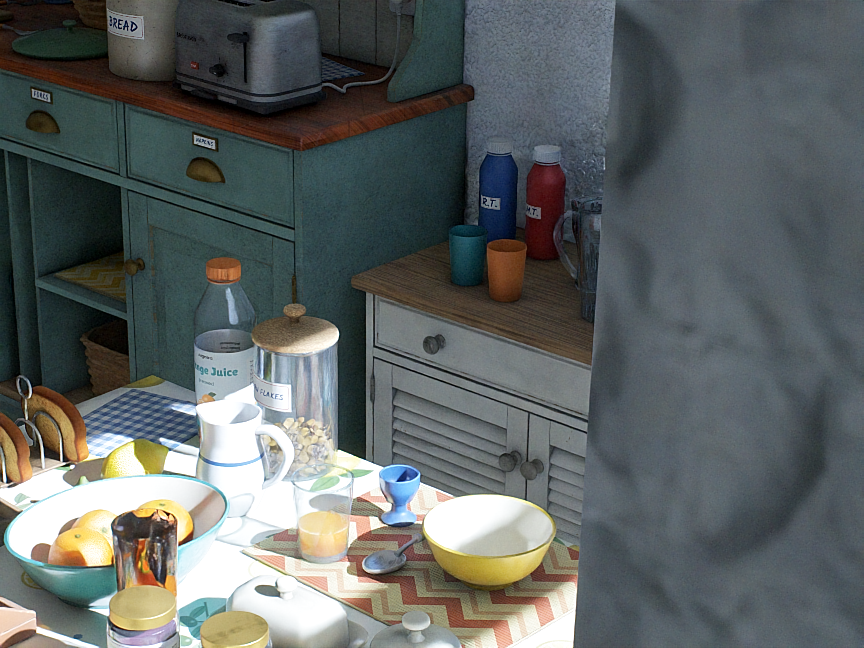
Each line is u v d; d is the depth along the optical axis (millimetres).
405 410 3530
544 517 2179
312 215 3485
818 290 99
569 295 3401
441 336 3397
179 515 2161
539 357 3259
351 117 3500
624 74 103
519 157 3718
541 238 3550
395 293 3419
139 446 2351
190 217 3675
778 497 104
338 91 3672
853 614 103
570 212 3670
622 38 103
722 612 109
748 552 106
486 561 2083
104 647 2029
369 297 3495
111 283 4047
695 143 102
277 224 3519
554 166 3516
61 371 4220
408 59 3606
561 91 3604
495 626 2072
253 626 1865
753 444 104
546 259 3566
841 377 99
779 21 97
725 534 107
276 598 2021
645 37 102
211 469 2276
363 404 3743
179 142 3635
